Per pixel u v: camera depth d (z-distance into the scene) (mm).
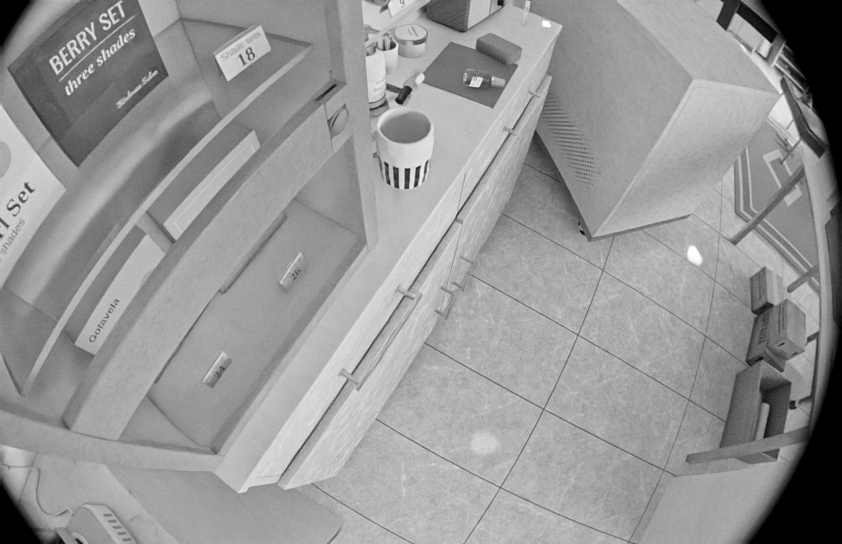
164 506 454
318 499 1164
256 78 404
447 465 1217
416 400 1316
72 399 198
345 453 1033
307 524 860
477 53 790
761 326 1285
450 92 732
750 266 1516
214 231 262
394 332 634
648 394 1286
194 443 459
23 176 203
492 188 966
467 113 707
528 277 1507
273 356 487
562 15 1171
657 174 1103
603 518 1091
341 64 297
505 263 1533
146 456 287
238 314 543
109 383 217
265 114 459
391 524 1128
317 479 845
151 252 400
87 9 187
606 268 1521
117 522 365
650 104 917
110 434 231
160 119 435
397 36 744
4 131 167
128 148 411
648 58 852
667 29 825
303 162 320
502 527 1111
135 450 268
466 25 807
